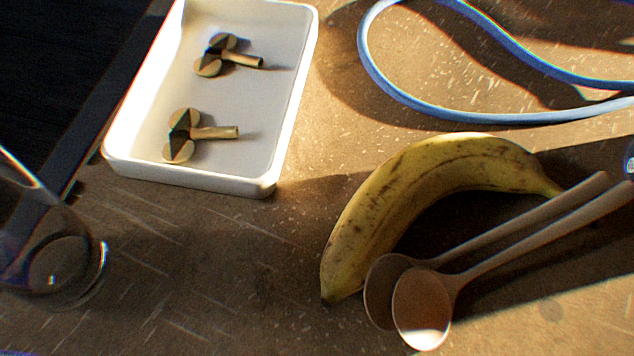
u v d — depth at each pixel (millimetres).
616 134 324
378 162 313
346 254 247
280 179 306
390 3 387
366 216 254
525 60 355
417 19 382
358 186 304
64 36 1216
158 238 286
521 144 320
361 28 366
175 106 332
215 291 269
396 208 257
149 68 328
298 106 337
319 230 288
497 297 267
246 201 298
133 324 260
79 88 1127
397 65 357
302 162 313
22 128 1068
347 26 378
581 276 273
